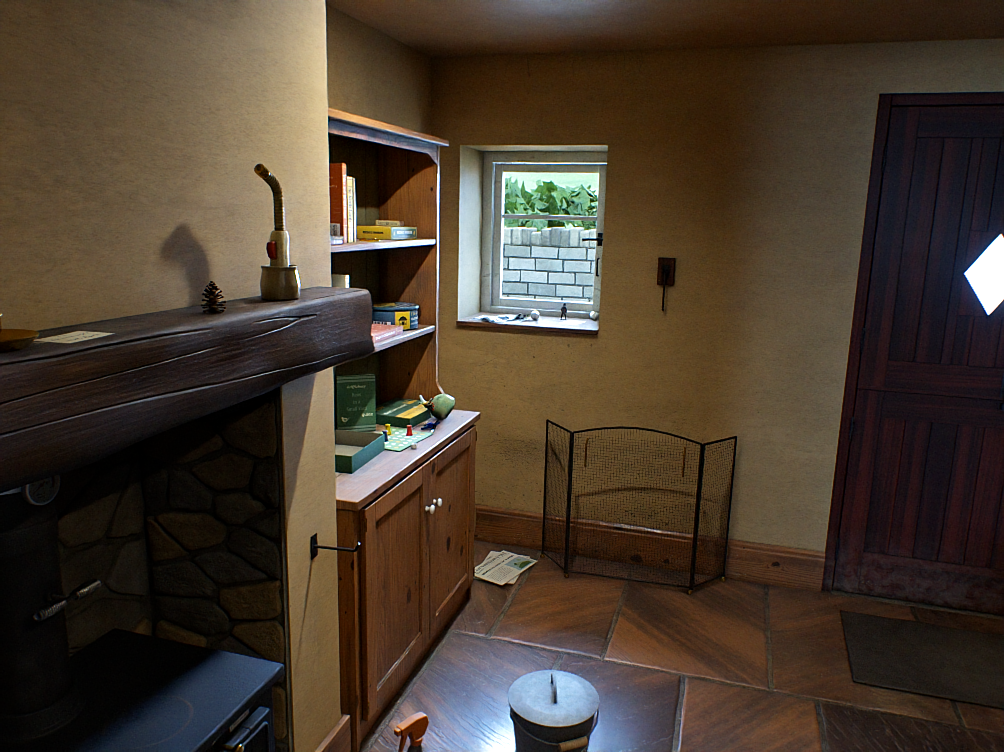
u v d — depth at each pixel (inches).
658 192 126.57
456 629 116.23
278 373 57.45
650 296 130.15
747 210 123.13
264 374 55.78
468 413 118.96
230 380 51.96
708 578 134.73
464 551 119.15
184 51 52.88
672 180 125.58
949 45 111.01
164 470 72.37
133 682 58.78
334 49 102.80
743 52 118.97
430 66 133.31
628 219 128.79
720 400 130.05
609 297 132.20
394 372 120.82
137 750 51.49
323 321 63.15
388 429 105.67
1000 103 110.63
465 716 96.24
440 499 103.30
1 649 51.14
